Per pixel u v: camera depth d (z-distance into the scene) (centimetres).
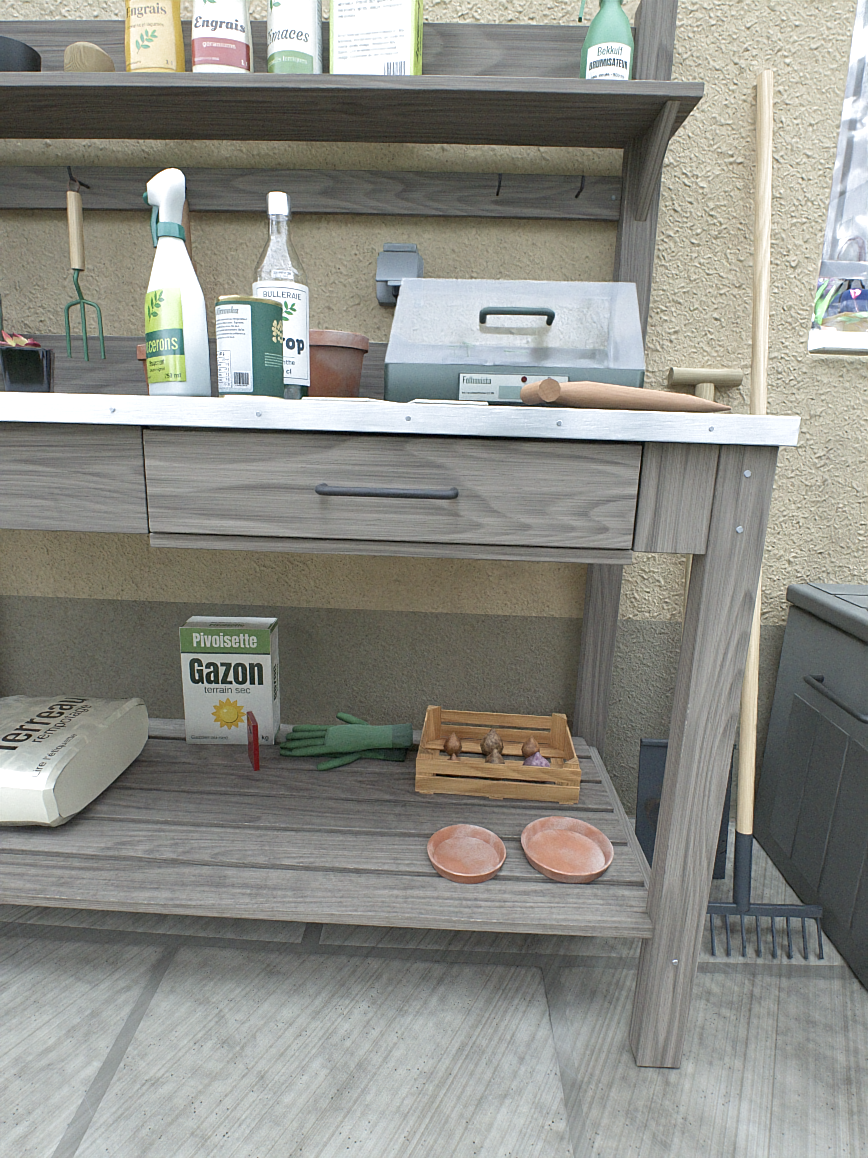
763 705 133.7
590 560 68.9
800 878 115.8
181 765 114.4
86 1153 71.8
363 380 117.9
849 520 124.2
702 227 113.2
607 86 91.3
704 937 106.9
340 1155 72.6
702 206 112.4
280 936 104.4
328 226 115.1
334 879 86.9
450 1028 88.8
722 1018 91.8
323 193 110.8
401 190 110.3
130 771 111.8
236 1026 88.2
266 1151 72.7
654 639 131.1
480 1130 75.7
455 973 98.0
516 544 68.0
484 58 105.3
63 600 133.2
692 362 118.5
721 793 74.3
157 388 78.8
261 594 131.5
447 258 115.7
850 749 102.7
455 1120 76.7
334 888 85.2
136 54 97.8
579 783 105.7
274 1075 81.6
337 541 69.3
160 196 74.8
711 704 71.8
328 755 117.9
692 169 111.1
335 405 64.1
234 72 97.4
